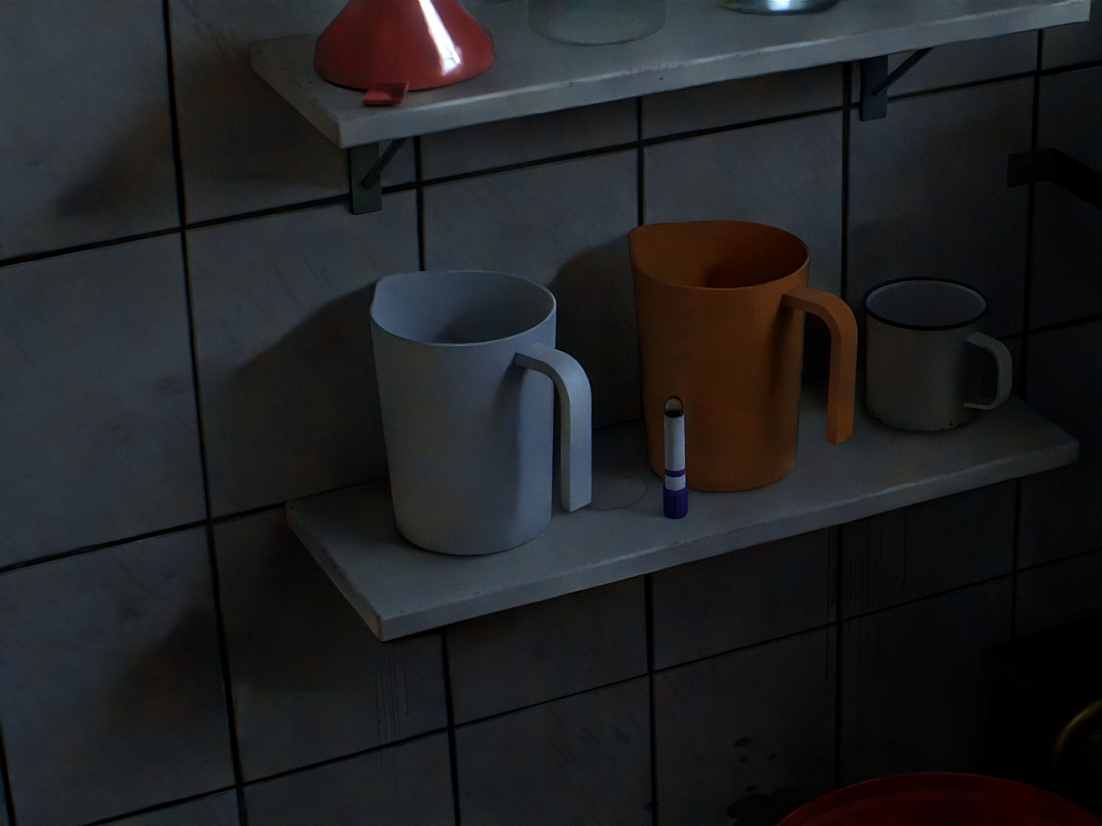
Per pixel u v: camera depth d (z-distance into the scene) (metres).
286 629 1.850
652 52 1.676
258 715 1.863
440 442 1.712
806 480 1.868
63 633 1.757
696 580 2.026
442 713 1.948
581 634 1.987
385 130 1.571
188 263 1.707
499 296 1.786
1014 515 2.172
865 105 1.937
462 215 1.802
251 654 1.842
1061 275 2.103
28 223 1.637
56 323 1.672
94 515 1.737
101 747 1.804
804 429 1.935
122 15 1.619
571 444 1.698
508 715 1.980
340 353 1.792
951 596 2.169
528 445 1.739
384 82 1.592
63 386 1.691
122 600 1.772
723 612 2.051
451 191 1.790
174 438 1.748
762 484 1.853
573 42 1.687
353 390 1.808
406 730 1.936
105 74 1.628
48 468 1.706
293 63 1.636
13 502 1.701
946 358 1.916
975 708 2.231
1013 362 2.111
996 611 2.202
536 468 1.754
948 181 2.009
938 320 1.986
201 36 1.653
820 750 2.157
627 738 2.048
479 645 1.942
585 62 1.655
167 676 1.812
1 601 1.723
